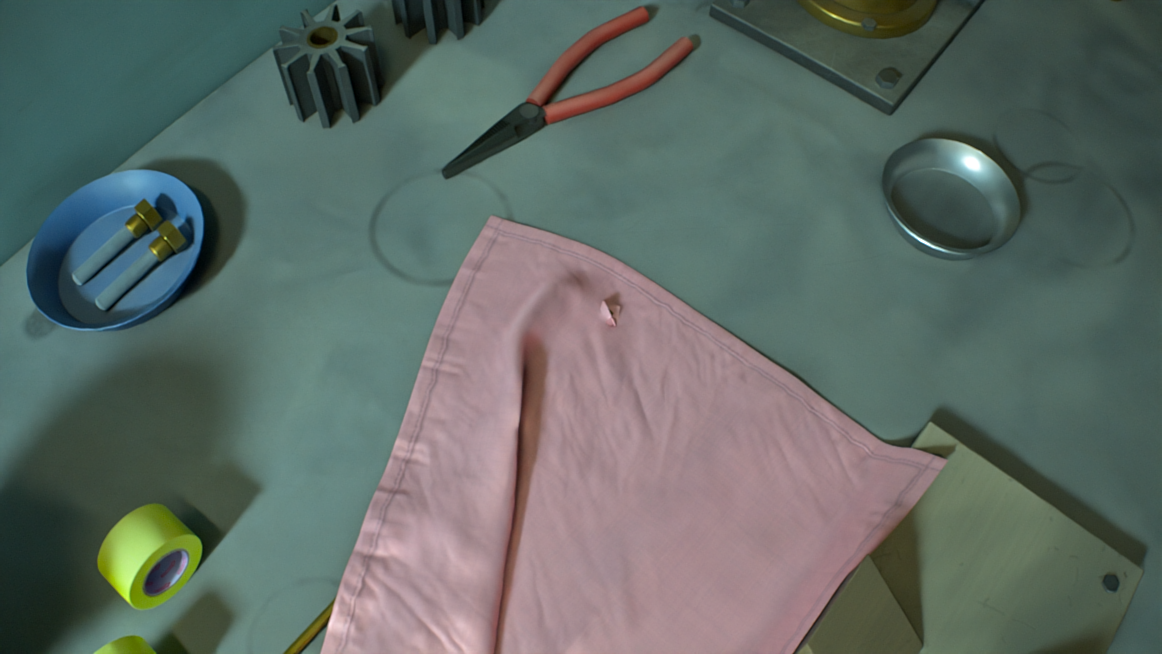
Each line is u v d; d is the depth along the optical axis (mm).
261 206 570
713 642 438
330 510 471
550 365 508
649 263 550
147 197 563
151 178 555
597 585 449
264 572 453
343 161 588
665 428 495
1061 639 422
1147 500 474
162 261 545
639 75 611
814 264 551
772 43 637
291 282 541
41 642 429
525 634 439
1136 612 443
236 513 469
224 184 579
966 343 525
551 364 508
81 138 553
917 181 581
